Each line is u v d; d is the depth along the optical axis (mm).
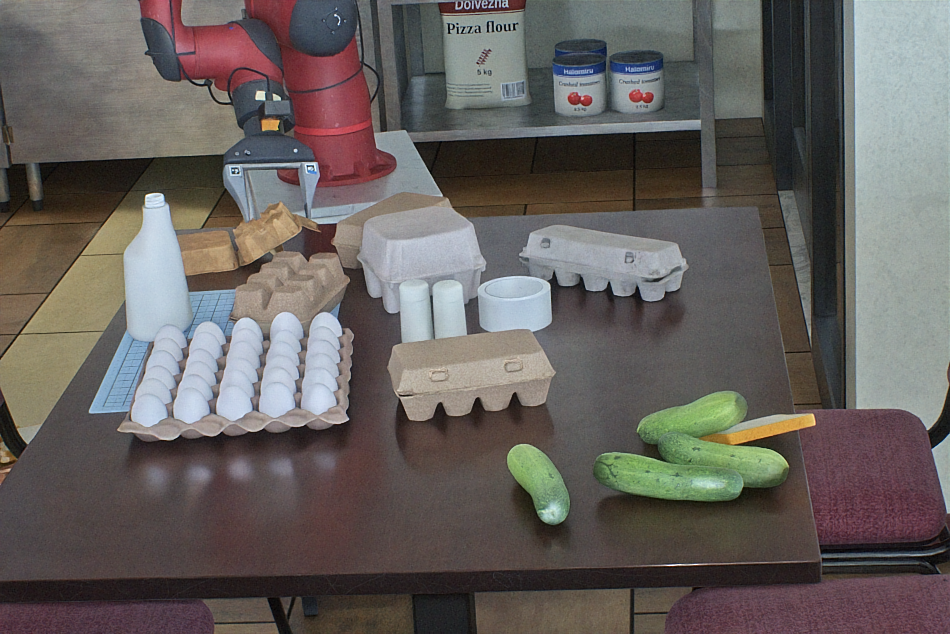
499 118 6116
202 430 2582
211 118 6060
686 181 6095
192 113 6059
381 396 2702
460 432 2576
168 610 2784
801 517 2294
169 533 2360
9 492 2494
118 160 6722
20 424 4684
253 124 3312
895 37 3476
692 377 2693
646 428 2486
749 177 6092
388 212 3210
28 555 2330
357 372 2786
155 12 3309
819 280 4618
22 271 5714
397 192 3550
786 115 5872
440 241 2960
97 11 5974
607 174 6214
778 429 2404
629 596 3740
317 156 3629
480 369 2604
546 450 2508
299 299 2888
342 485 2452
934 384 3683
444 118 6156
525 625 3665
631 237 3034
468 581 2233
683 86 6328
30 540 2366
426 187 3566
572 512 2344
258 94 3316
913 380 3683
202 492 2459
